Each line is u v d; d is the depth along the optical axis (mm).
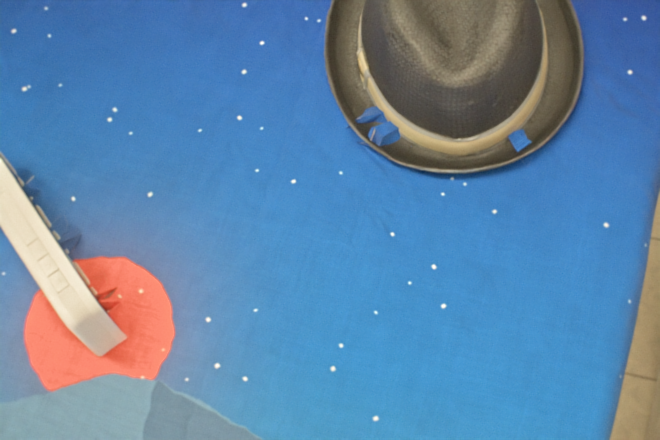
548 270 1047
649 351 1803
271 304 1056
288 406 1021
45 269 965
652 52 1117
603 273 1040
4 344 1062
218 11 1175
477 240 1063
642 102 1098
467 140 1068
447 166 1088
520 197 1076
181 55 1160
